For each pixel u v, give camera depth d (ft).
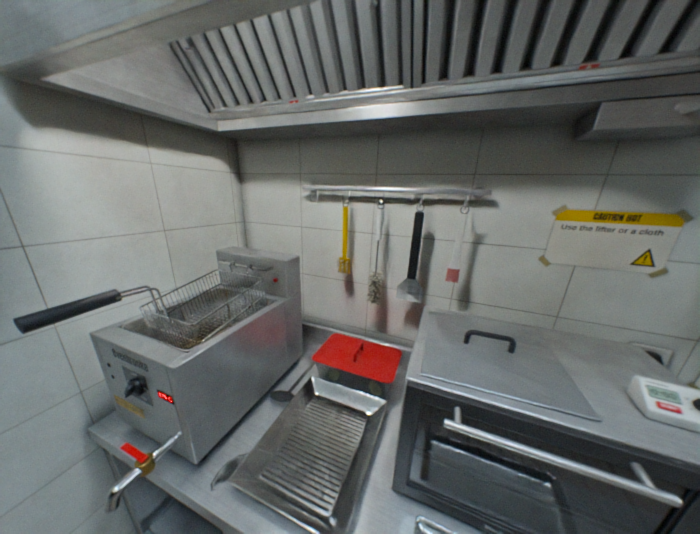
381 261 2.985
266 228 3.505
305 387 2.606
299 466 1.911
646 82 1.466
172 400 1.685
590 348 1.876
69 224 1.952
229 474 1.884
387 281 3.030
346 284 3.265
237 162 3.347
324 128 2.455
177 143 2.602
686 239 1.953
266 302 2.634
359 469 1.870
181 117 2.338
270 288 2.689
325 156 2.877
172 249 2.723
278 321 2.551
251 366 2.263
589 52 1.518
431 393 1.420
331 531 1.530
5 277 1.703
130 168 2.260
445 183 2.484
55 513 2.146
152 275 2.575
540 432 1.243
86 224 2.043
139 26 1.001
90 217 2.060
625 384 1.513
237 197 3.438
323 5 1.709
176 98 2.371
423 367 1.571
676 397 1.272
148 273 2.536
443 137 2.378
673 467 1.065
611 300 2.244
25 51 1.258
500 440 1.193
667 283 2.068
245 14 0.909
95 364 2.245
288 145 3.014
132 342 1.807
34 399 1.922
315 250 3.298
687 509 1.095
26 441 1.917
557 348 1.861
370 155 2.683
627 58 1.458
